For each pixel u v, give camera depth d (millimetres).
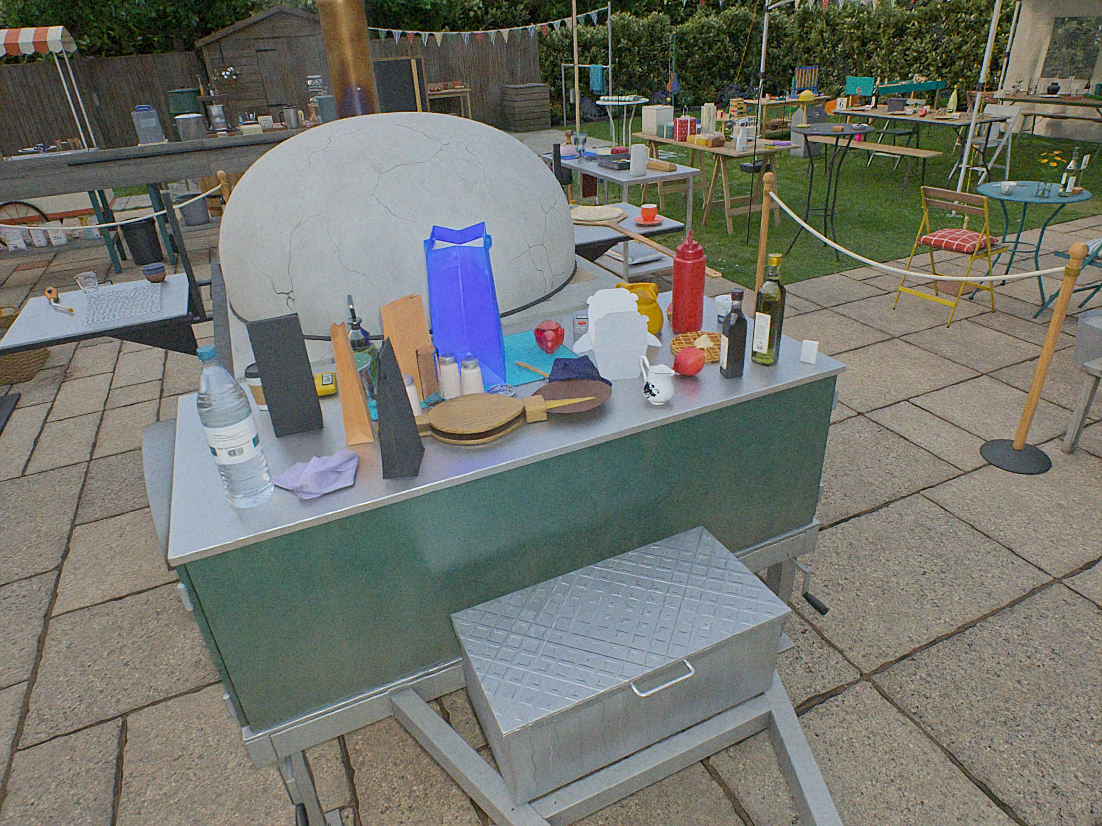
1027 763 1836
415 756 1956
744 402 1665
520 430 1544
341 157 2051
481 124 2391
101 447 3592
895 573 2491
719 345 1861
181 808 1851
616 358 1700
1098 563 2477
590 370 1743
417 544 1441
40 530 2984
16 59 15390
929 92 13126
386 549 1414
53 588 2652
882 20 13630
